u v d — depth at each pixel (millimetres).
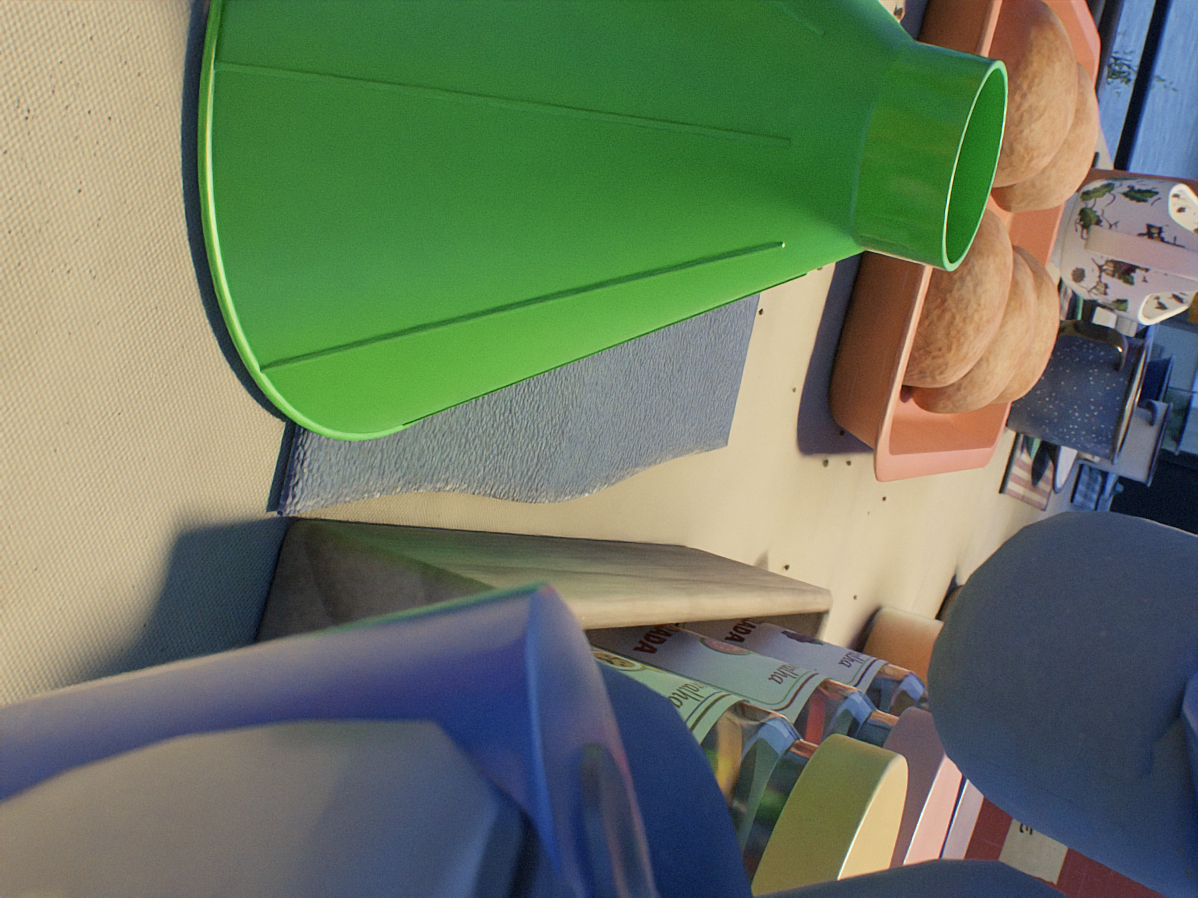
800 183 274
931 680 108
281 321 280
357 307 280
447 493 380
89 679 273
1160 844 92
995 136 297
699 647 414
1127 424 1213
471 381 309
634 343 458
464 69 260
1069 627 98
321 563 313
